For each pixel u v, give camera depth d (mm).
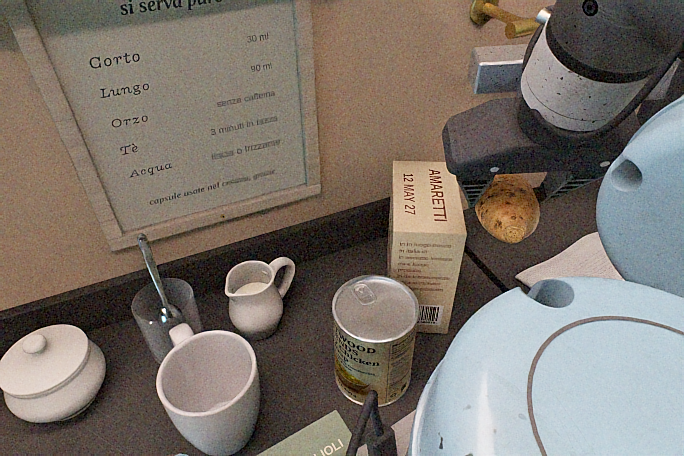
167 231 542
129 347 567
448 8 543
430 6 533
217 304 613
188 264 585
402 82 576
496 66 346
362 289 484
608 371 74
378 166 639
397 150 636
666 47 220
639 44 231
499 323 80
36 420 469
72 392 472
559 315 81
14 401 462
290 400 512
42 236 509
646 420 69
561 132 267
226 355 474
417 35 547
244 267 553
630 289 86
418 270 508
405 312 463
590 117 280
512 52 353
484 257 666
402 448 225
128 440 485
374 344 437
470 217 730
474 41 584
